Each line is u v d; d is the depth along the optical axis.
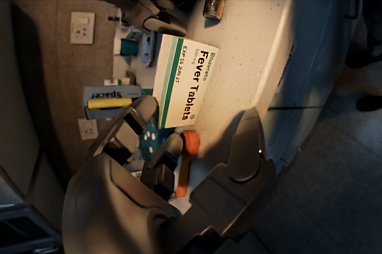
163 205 0.085
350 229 0.493
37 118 0.426
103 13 0.393
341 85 0.551
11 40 0.235
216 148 0.171
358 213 0.471
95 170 0.057
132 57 0.501
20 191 0.263
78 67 0.447
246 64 0.122
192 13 0.174
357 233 0.453
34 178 0.378
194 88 0.161
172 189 0.127
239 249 1.002
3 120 0.232
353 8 0.239
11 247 0.280
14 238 0.369
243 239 1.089
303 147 0.784
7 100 0.251
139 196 0.065
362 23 0.377
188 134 0.192
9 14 0.198
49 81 0.400
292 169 0.854
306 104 0.315
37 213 0.319
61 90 0.447
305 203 0.767
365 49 0.403
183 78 0.146
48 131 0.481
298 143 0.584
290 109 0.251
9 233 0.351
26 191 0.293
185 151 0.203
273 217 0.980
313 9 0.127
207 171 0.191
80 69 0.456
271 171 0.050
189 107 0.176
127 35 0.364
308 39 0.157
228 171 0.060
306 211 0.755
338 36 0.246
